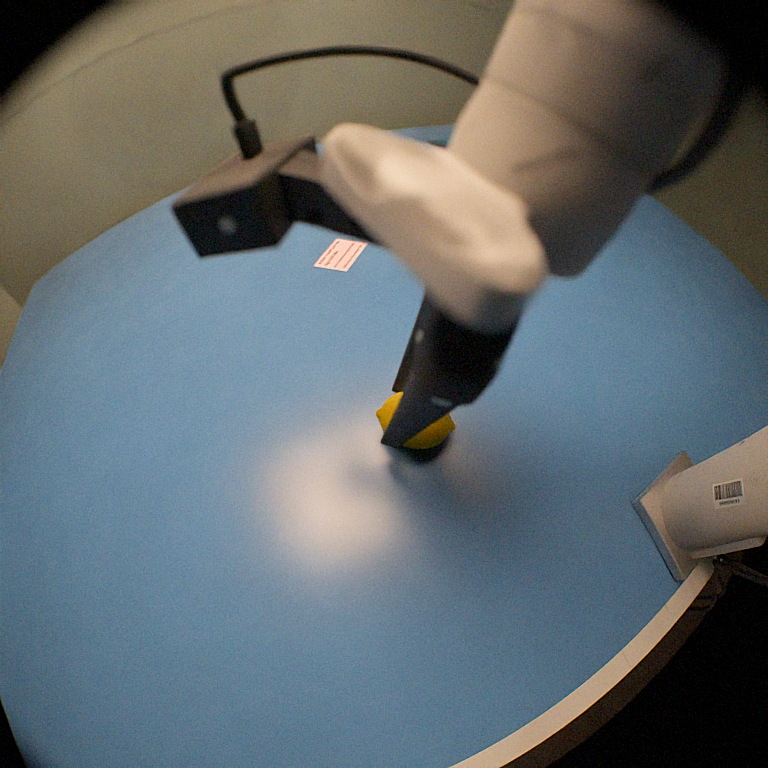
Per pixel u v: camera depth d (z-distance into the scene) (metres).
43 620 0.217
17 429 0.342
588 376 0.354
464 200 0.070
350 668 0.229
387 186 0.072
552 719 0.196
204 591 0.256
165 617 0.241
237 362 0.373
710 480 0.199
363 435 0.326
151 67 0.373
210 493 0.301
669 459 0.301
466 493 0.297
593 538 0.270
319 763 0.183
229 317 0.410
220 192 0.092
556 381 0.351
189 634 0.236
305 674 0.225
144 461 0.317
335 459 0.316
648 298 0.426
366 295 0.417
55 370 0.394
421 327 0.157
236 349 0.383
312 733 0.198
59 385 0.377
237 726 0.196
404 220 0.073
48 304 0.497
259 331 0.395
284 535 0.283
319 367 0.365
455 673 0.224
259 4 0.347
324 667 0.229
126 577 0.256
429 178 0.071
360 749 0.192
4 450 0.324
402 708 0.211
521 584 0.257
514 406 0.337
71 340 0.424
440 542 0.278
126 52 0.293
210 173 0.109
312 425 0.333
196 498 0.298
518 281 0.064
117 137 0.484
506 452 0.314
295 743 0.192
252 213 0.101
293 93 0.644
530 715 0.199
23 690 0.160
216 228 0.108
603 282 0.438
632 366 0.361
